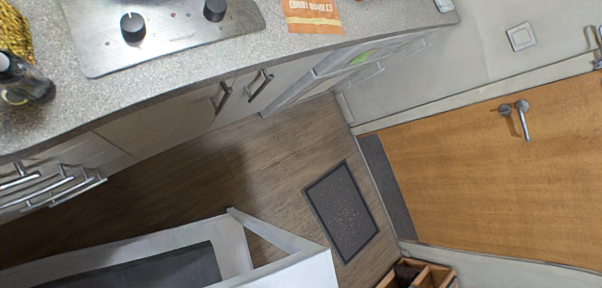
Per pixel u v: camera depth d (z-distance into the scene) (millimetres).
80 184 510
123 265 713
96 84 261
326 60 721
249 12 378
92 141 401
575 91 611
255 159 1288
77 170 514
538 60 668
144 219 984
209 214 1134
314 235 1402
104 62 263
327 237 1439
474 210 1128
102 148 476
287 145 1393
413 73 1108
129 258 761
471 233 1191
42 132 223
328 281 398
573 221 738
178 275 758
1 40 198
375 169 1619
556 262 836
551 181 770
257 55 382
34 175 279
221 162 1197
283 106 1161
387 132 1402
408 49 1072
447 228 1318
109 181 929
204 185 1141
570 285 816
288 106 1264
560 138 697
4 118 206
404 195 1501
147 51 293
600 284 728
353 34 500
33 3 229
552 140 723
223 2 330
